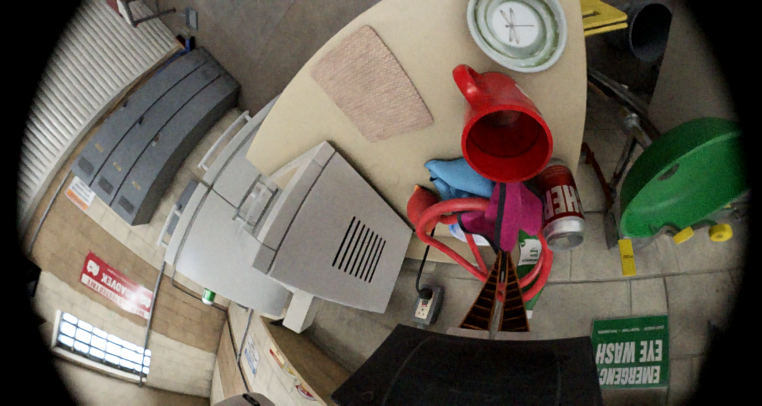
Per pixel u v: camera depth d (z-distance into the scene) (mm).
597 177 272
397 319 463
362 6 522
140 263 505
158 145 574
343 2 501
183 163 1026
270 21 584
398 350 71
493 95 97
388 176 370
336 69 185
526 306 226
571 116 109
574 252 262
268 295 616
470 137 154
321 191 303
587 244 240
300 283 259
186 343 694
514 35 77
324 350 502
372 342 449
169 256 285
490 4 60
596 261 201
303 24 641
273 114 298
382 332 458
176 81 548
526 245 289
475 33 88
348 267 342
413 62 156
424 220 285
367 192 391
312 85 220
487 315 99
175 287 818
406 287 516
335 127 293
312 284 277
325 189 309
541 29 55
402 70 167
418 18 104
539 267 216
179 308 795
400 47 143
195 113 839
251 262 204
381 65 168
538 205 171
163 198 831
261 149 446
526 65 92
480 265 397
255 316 889
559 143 148
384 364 64
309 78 208
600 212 237
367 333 478
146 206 558
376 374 58
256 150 462
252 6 429
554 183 155
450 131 226
